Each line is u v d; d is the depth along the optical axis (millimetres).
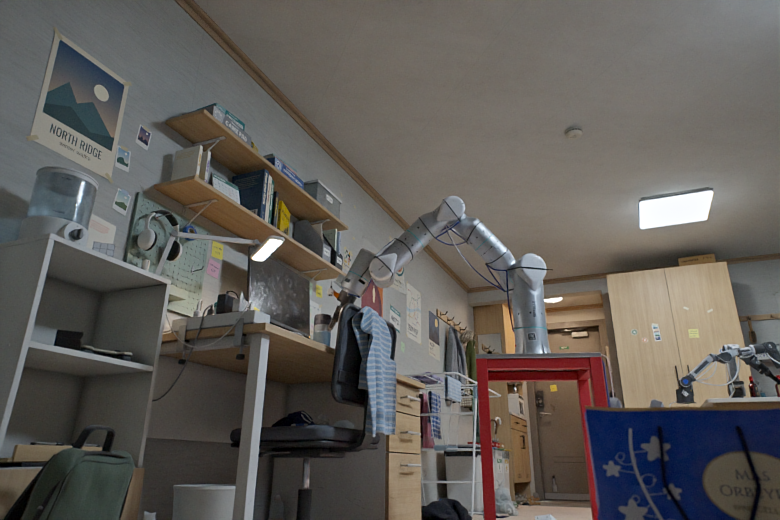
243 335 1685
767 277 5318
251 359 1654
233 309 1728
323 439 1889
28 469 1294
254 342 1670
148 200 2130
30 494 1156
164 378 2013
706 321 4870
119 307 1826
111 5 2112
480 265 5706
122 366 1598
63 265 1621
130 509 1526
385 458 2401
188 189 2183
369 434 2020
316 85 3037
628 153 3669
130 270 1659
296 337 1794
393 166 3838
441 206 2236
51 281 1723
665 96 3108
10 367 1321
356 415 2516
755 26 2630
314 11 2548
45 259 1410
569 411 6848
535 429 6819
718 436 864
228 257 2544
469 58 2830
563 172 3906
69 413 1723
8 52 1722
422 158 3737
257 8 2535
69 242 1478
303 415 2073
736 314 4797
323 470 2494
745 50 2773
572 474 6613
